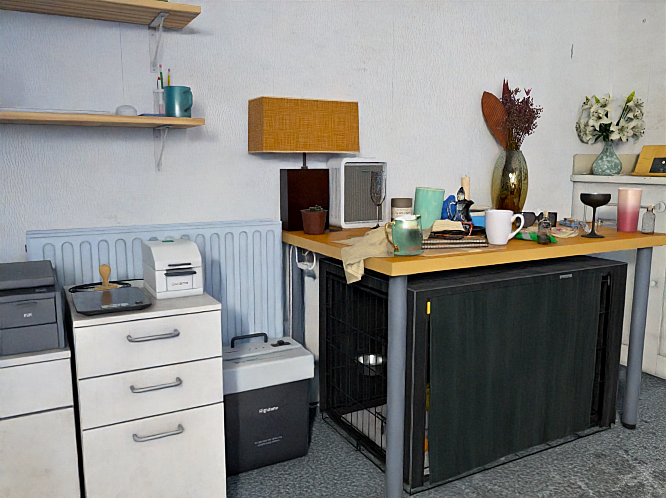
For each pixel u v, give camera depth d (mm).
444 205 2153
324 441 2010
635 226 2030
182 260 1491
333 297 2142
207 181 2019
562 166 2865
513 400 1814
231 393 1734
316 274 2280
